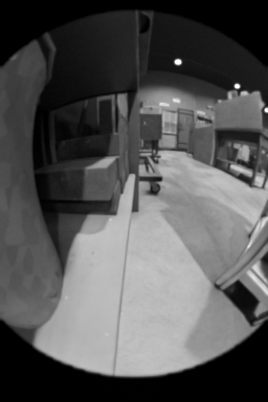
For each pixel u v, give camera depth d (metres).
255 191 0.833
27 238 0.054
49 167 0.197
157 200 0.722
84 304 0.075
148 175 0.738
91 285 0.100
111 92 0.356
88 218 0.223
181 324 0.127
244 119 0.765
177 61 1.776
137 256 0.360
